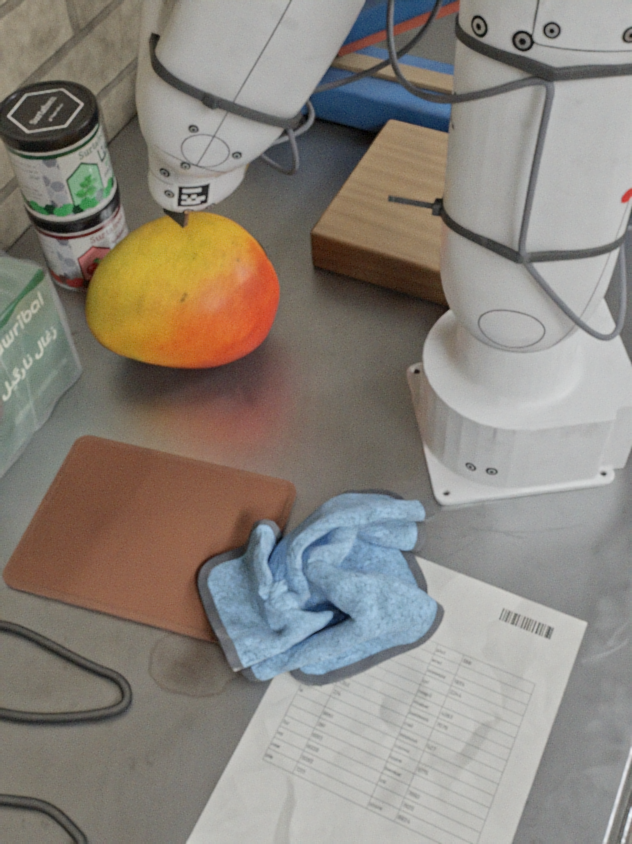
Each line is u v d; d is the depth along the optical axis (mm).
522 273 431
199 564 670
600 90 355
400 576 656
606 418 642
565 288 436
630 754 584
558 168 383
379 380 767
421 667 622
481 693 610
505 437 647
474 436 658
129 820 573
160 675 627
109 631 647
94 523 693
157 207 903
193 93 460
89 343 804
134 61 968
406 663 624
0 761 598
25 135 722
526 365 621
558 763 583
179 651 636
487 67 364
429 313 808
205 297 700
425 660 625
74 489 712
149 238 715
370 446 729
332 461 722
